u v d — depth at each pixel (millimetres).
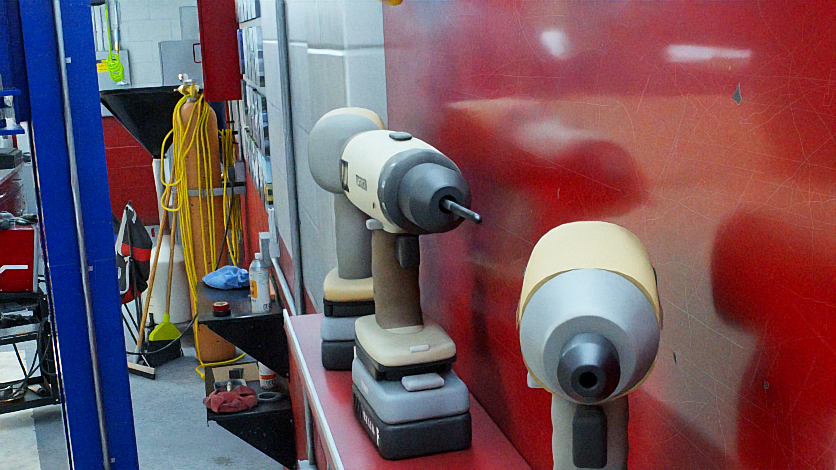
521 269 743
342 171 845
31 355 6054
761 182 414
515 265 757
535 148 689
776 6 391
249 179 5115
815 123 373
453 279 953
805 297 389
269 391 3663
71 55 2832
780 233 403
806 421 395
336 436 833
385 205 725
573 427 433
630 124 535
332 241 1489
